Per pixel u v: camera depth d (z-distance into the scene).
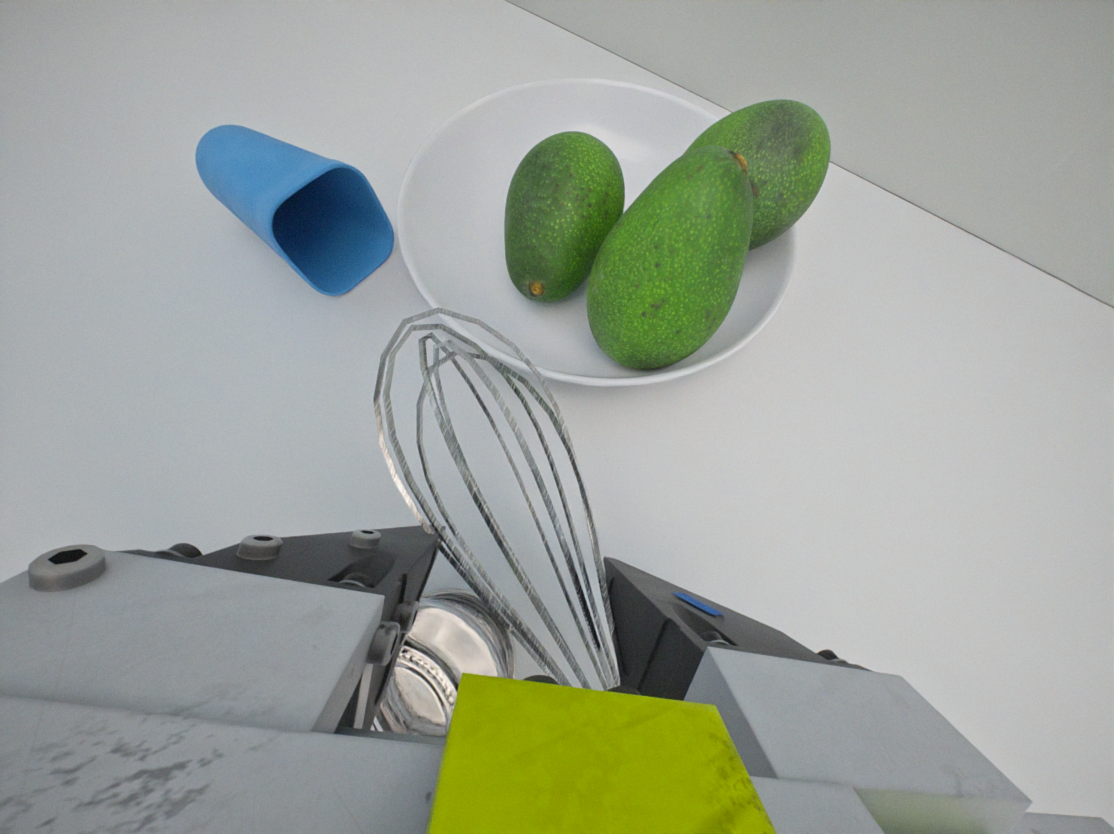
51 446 0.195
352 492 0.196
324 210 0.249
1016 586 0.198
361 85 0.302
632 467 0.208
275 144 0.200
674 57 0.310
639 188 0.267
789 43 0.263
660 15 0.294
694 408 0.222
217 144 0.203
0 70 0.288
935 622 0.190
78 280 0.229
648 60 0.322
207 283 0.233
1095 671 0.186
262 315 0.228
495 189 0.253
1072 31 0.195
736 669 0.061
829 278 0.261
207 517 0.188
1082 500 0.216
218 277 0.235
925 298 0.260
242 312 0.228
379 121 0.289
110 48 0.302
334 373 0.218
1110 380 0.245
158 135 0.273
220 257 0.240
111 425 0.201
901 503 0.210
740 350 0.237
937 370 0.240
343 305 0.233
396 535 0.097
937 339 0.249
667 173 0.139
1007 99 0.225
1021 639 0.189
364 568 0.074
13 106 0.275
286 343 0.222
